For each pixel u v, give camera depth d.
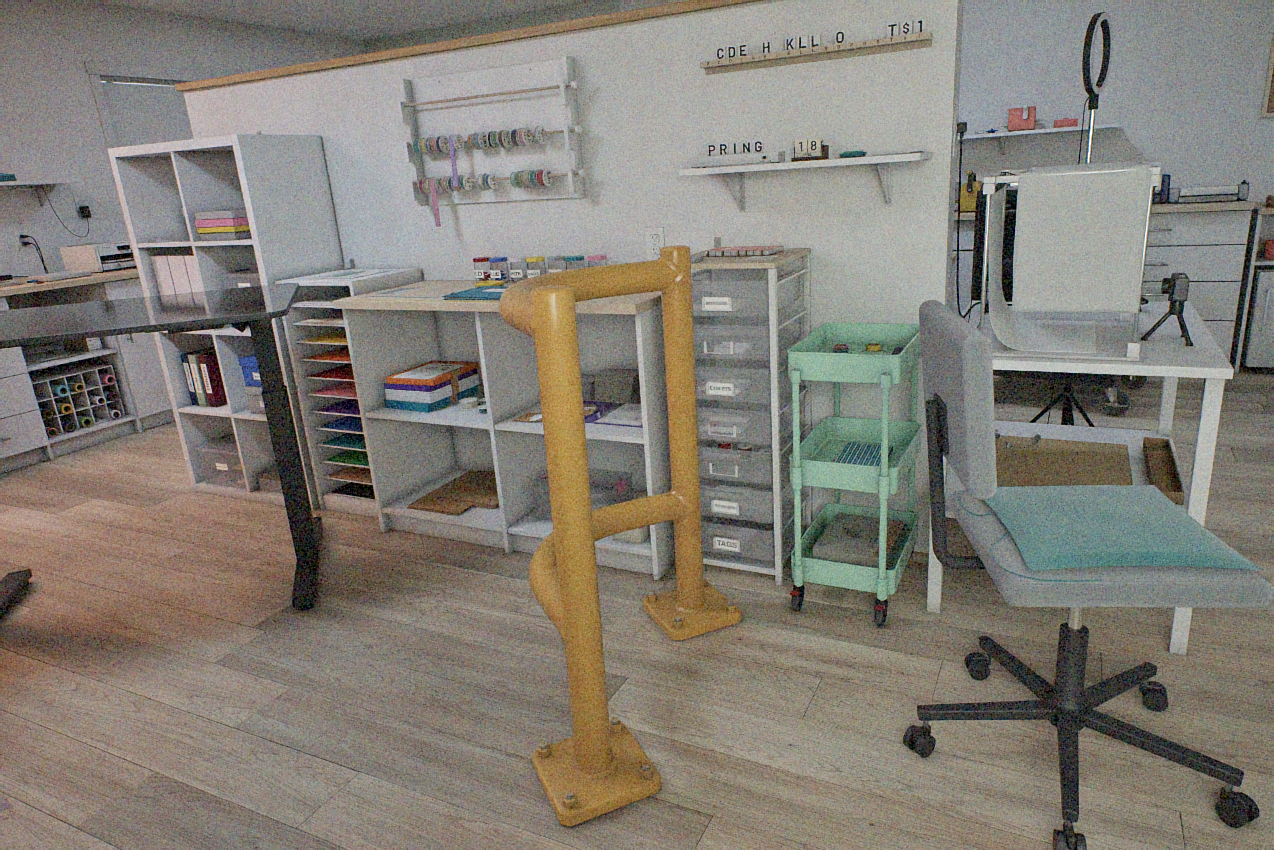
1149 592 1.438
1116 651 2.140
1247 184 4.310
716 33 2.541
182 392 3.679
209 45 5.725
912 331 2.491
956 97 2.353
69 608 2.761
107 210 5.205
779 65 2.479
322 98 3.299
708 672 2.168
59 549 3.243
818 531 2.699
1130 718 1.893
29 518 3.591
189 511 3.541
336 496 3.424
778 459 2.455
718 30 2.536
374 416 3.034
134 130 5.338
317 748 1.980
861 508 2.732
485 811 1.746
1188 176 4.700
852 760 1.818
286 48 6.270
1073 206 1.947
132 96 5.312
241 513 3.478
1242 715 1.880
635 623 2.424
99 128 5.130
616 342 3.009
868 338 2.557
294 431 2.808
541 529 2.872
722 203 2.690
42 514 3.627
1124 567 1.493
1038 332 2.319
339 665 2.317
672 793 1.758
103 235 5.195
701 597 2.406
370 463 3.110
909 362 2.260
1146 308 2.576
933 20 2.273
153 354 4.809
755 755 1.853
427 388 2.981
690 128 2.664
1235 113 4.528
